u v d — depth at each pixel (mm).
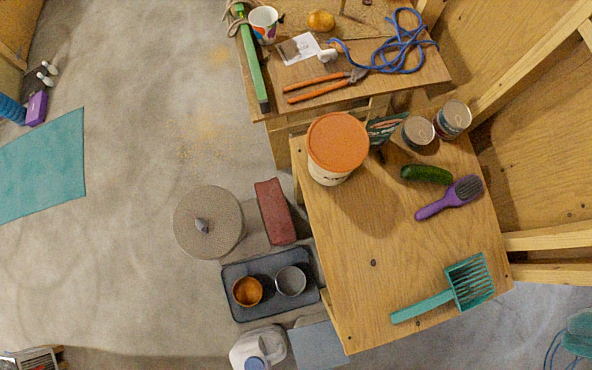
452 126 694
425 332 1295
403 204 722
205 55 1653
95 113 1571
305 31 792
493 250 692
